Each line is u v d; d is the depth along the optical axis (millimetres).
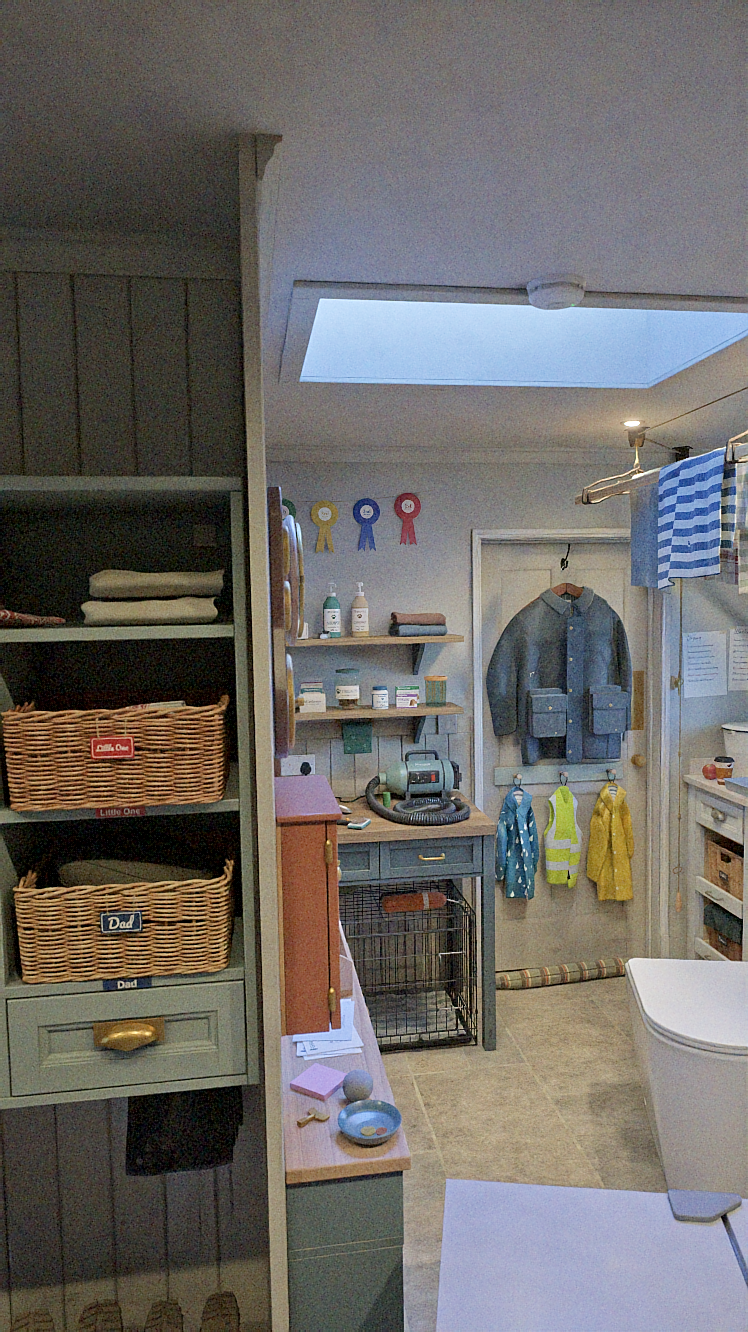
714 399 2875
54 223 1455
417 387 2571
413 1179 2617
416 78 1066
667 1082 2435
